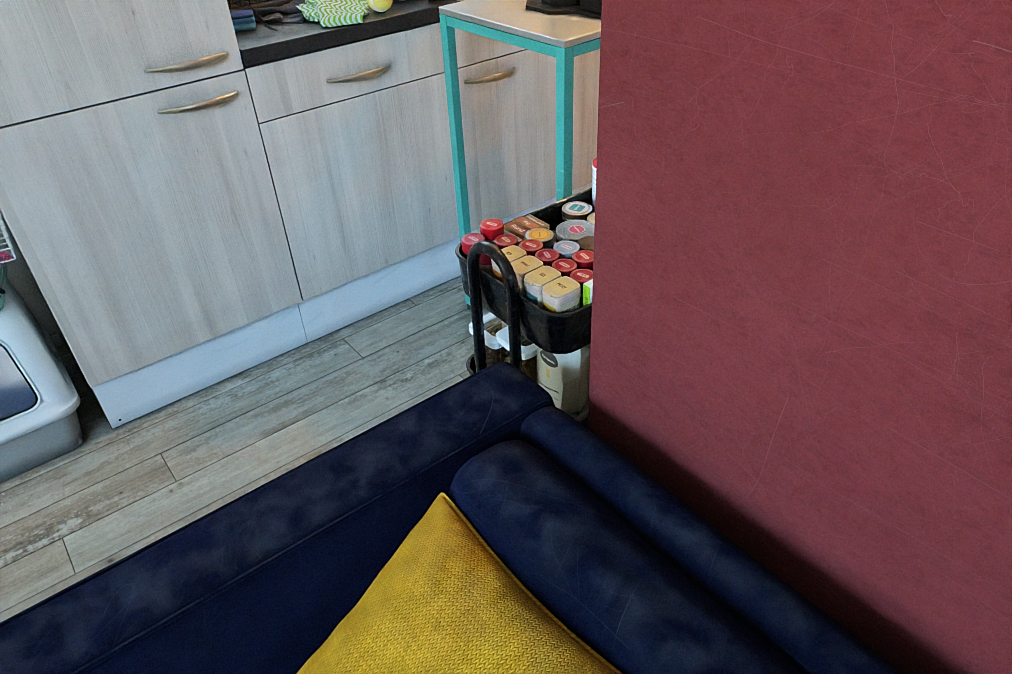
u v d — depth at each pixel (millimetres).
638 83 814
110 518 1817
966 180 584
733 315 841
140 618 825
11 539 1777
